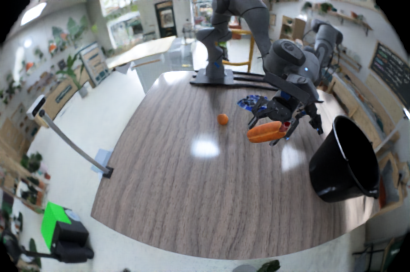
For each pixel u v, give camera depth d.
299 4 1.443
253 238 0.358
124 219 0.412
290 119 0.295
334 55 1.215
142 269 0.753
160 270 0.766
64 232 0.530
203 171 0.525
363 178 0.249
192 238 0.377
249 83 0.897
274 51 0.271
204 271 0.769
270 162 0.524
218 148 0.583
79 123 2.082
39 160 1.120
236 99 0.780
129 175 0.527
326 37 0.264
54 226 0.485
